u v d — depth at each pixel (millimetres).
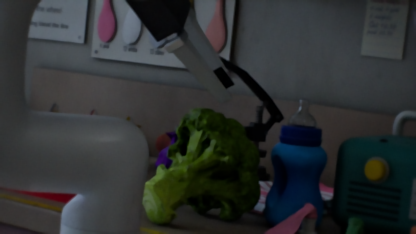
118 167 952
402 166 1198
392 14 1615
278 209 1241
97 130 954
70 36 2003
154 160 1816
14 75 908
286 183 1269
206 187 1242
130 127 973
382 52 1626
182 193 1204
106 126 961
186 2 1230
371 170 1208
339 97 1673
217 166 1252
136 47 1904
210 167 1249
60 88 1997
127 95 1901
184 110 1826
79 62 1997
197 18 1823
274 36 1742
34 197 1312
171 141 1594
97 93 1943
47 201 1292
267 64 1751
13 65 904
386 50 1622
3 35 891
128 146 959
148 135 1874
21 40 906
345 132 1644
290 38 1724
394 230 1207
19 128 923
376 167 1204
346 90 1665
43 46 2051
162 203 1185
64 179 944
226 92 1250
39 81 2029
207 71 1228
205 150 1243
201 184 1236
